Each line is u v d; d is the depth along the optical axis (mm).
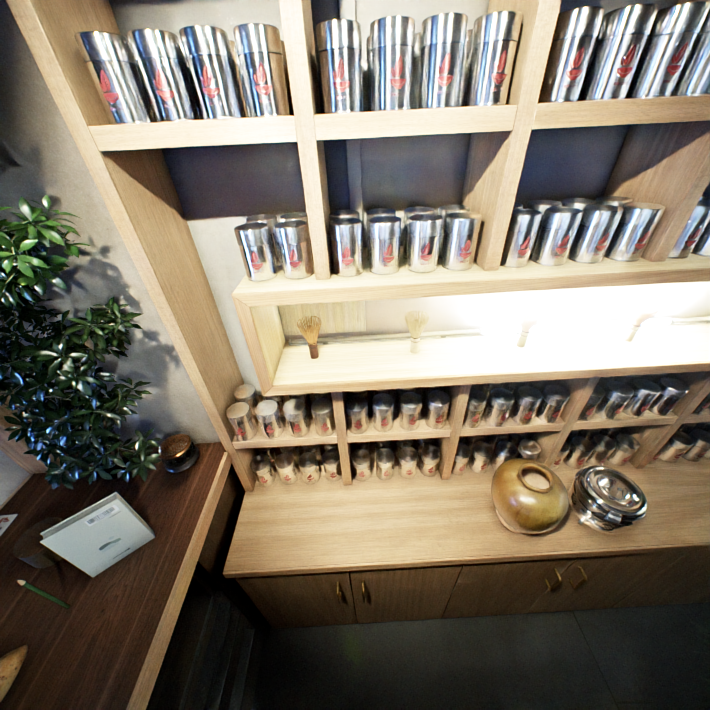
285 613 1171
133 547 725
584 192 745
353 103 479
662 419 942
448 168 705
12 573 702
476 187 652
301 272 633
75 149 520
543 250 636
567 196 749
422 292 603
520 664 1210
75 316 704
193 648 803
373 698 1154
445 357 801
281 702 1155
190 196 714
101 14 514
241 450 1001
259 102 471
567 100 482
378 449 1138
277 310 827
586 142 685
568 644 1251
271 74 455
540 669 1197
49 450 680
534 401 877
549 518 811
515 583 1071
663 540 908
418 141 672
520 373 739
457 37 435
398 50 441
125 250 621
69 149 520
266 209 736
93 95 488
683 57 461
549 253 631
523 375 743
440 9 556
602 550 893
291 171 692
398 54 444
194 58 440
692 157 551
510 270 634
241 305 605
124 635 605
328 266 617
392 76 457
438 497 1042
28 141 511
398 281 611
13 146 515
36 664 576
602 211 588
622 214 621
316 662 1239
